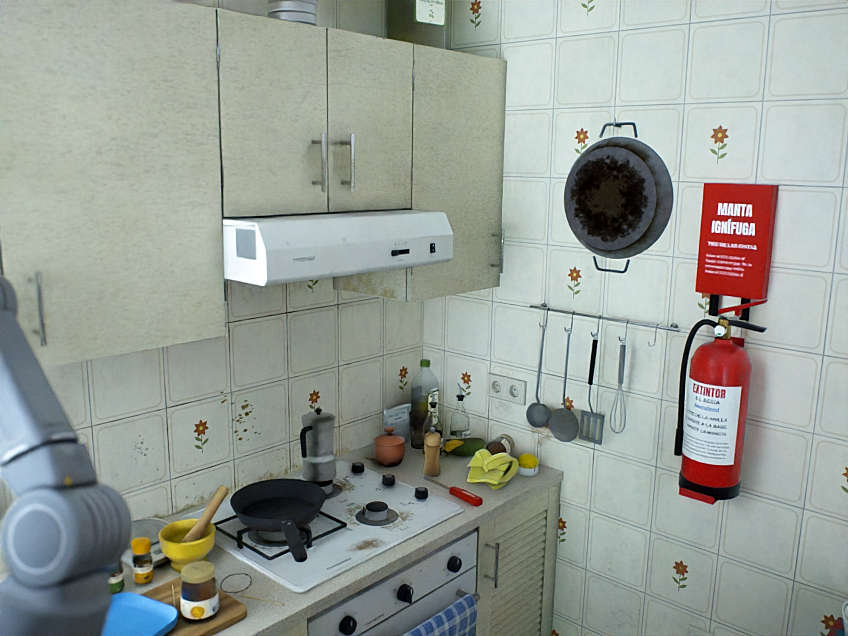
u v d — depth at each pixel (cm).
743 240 186.2
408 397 268.7
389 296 218.7
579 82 215.0
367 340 249.4
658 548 218.1
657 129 201.5
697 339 202.0
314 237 166.1
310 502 198.4
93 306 145.8
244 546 185.3
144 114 147.9
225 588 168.4
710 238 191.7
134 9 143.2
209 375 206.2
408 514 203.9
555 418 230.8
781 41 177.7
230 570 176.0
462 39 240.5
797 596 192.8
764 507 195.7
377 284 221.4
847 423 179.4
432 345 267.4
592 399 226.4
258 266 158.2
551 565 241.2
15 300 100.7
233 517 196.1
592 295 221.7
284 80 171.2
